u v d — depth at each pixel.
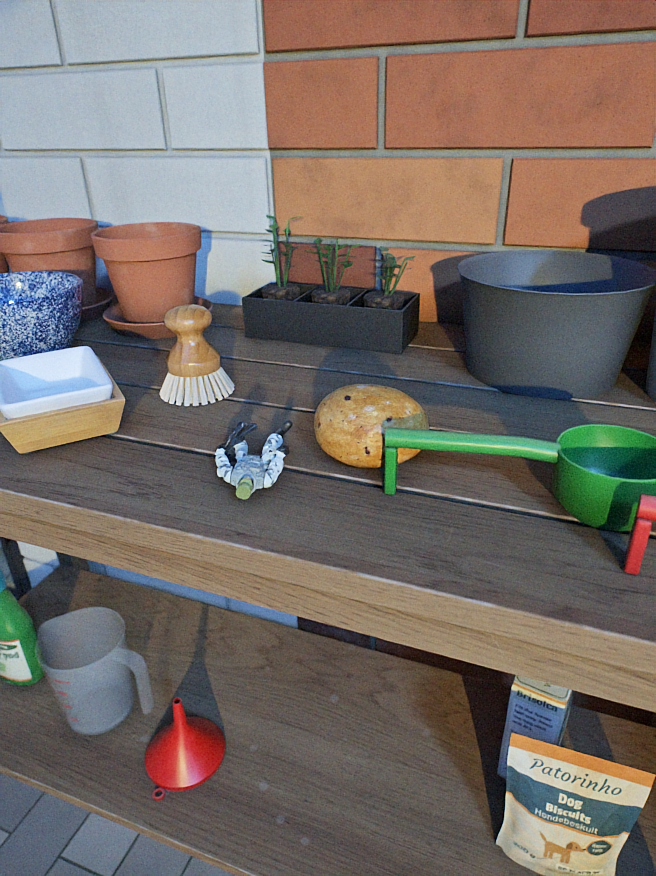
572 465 0.383
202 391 0.578
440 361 0.669
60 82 0.841
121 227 0.789
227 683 0.963
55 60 0.829
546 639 0.334
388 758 0.845
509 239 0.723
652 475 0.415
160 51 0.773
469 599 0.342
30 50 0.836
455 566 0.367
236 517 0.416
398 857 0.733
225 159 0.805
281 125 0.759
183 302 0.766
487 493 0.436
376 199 0.758
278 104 0.749
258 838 0.755
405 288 0.794
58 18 0.808
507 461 0.475
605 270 0.641
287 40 0.714
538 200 0.693
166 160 0.835
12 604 0.918
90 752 0.863
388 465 0.424
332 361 0.676
